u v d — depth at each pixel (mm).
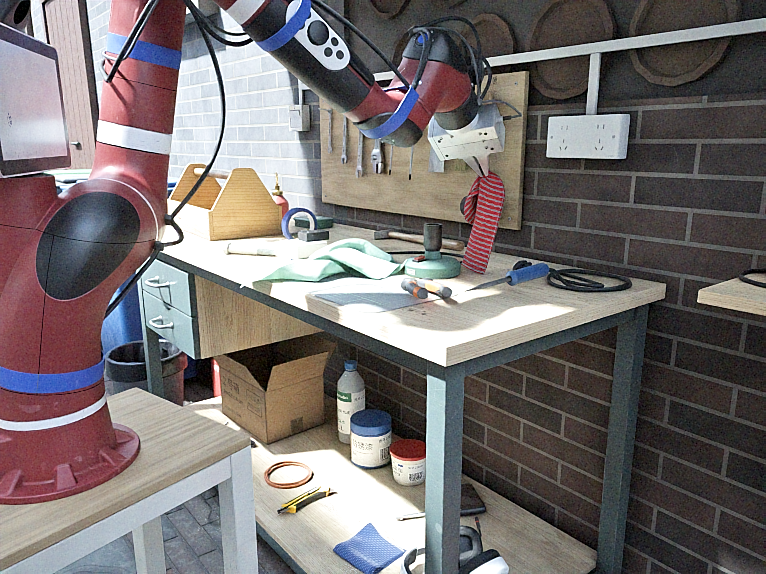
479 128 1093
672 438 1243
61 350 751
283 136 2276
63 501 757
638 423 1298
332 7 1917
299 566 1373
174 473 821
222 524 948
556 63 1336
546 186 1388
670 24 1133
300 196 2246
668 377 1229
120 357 2349
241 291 1397
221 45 2560
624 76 1226
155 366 2067
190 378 2829
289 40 817
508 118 1093
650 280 1227
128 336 2473
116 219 756
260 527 1516
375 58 1822
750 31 1015
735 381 1128
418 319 961
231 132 2613
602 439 1375
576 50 1267
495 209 1245
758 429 1110
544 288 1158
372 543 1413
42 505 749
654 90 1183
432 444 921
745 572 1170
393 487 1648
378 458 1734
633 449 1282
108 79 829
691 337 1180
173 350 2390
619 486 1280
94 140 4171
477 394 1670
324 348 2021
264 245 1640
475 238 1275
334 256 1224
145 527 1121
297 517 1519
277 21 799
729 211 1091
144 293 1977
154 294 1895
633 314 1190
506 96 1420
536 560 1363
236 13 798
